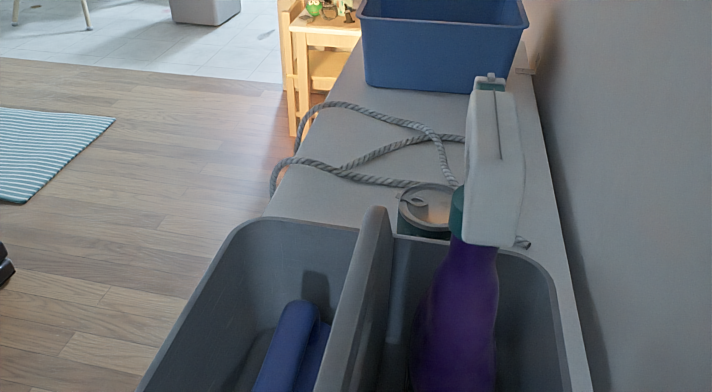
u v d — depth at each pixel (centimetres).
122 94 246.9
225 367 40.8
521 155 22.9
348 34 174.6
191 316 35.2
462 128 79.2
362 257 26.2
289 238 43.6
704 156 34.2
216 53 289.4
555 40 87.6
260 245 44.0
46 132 215.2
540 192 65.8
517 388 38.8
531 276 39.0
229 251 40.6
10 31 319.8
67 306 139.8
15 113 227.7
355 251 26.7
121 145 208.5
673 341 35.1
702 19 36.9
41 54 288.7
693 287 33.4
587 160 60.2
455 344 29.2
